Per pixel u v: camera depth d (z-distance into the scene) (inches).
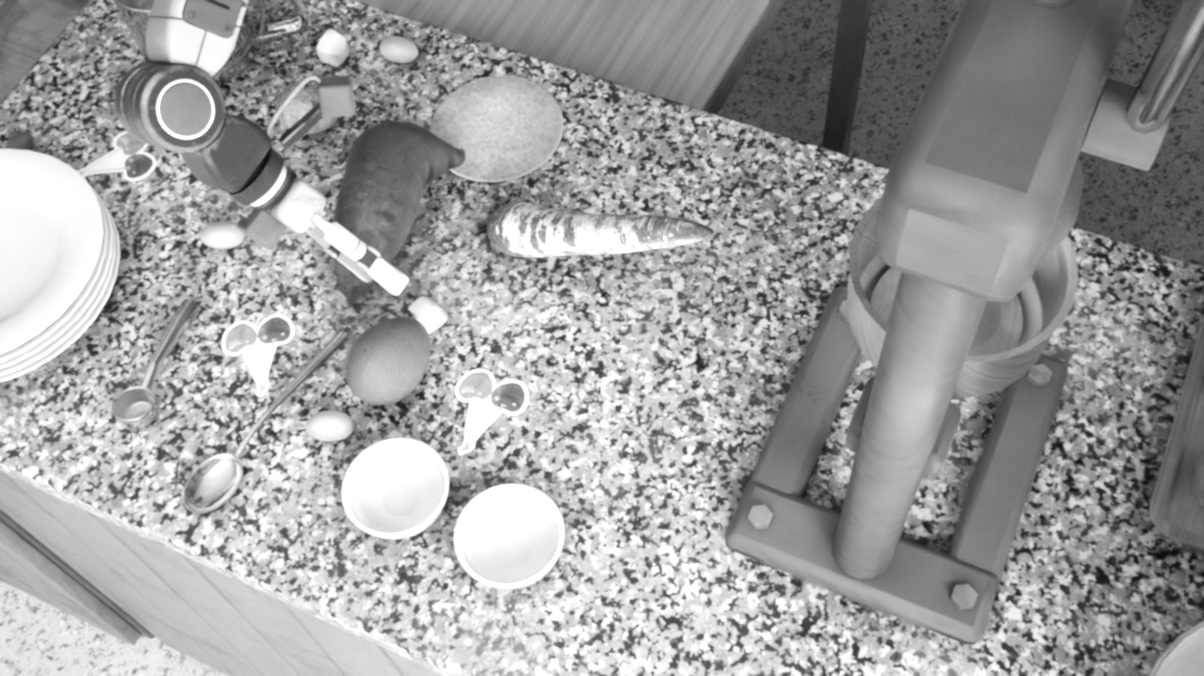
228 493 38.74
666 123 45.00
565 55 49.54
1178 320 39.91
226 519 38.43
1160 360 39.25
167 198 44.63
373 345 38.44
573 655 35.76
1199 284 40.50
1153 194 87.29
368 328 41.51
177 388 40.80
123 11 43.66
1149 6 95.66
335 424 38.84
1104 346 39.61
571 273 42.11
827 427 38.03
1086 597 35.72
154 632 68.47
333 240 37.45
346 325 41.61
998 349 30.84
